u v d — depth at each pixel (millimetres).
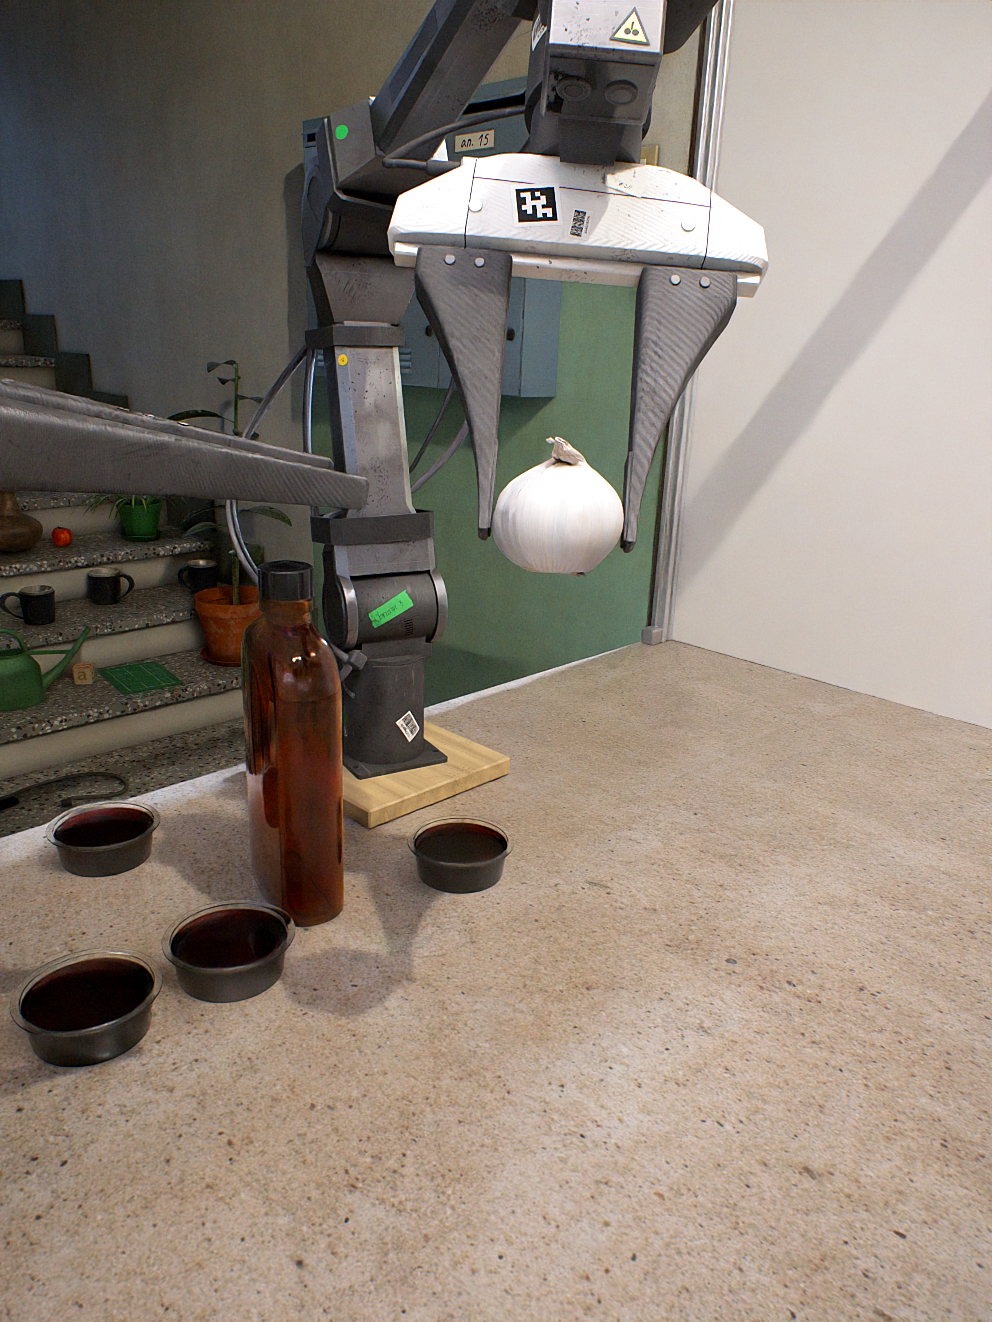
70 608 3098
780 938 602
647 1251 391
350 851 681
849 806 779
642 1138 447
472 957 571
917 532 961
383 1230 396
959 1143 451
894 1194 423
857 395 974
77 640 2757
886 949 595
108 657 3016
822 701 1007
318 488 316
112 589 3139
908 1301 375
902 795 802
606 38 349
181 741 2845
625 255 410
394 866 664
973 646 946
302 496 314
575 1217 405
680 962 574
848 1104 472
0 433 250
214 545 3481
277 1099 460
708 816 753
